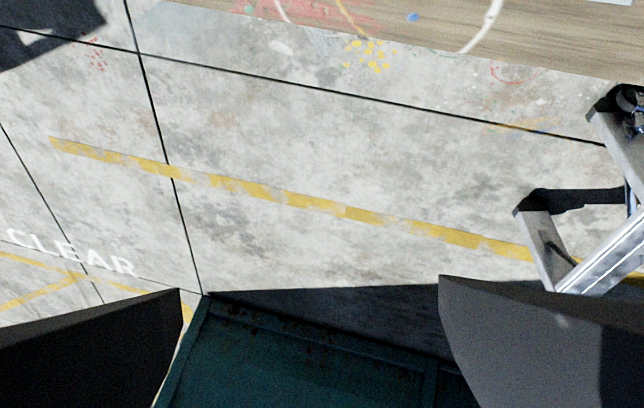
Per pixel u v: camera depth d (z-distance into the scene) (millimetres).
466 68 1234
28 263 2888
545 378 78
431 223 1694
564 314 72
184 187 1923
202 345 2380
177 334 124
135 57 1499
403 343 2383
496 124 1334
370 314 2263
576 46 303
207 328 2455
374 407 2215
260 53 1366
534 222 1419
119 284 2762
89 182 2078
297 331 2424
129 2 1358
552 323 75
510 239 1647
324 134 1524
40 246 2670
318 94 1417
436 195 1588
